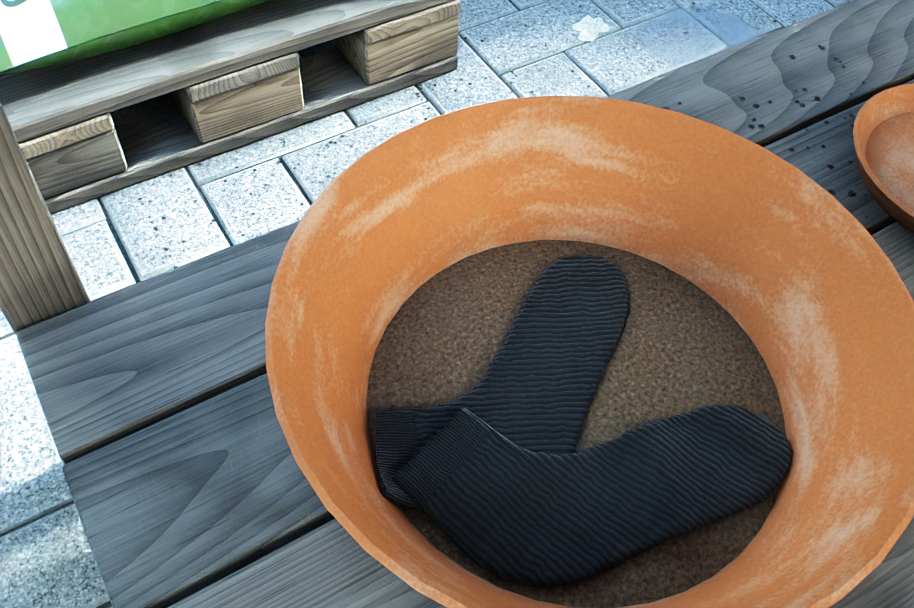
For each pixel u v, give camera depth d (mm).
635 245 631
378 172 562
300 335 496
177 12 965
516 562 486
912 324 490
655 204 615
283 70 1053
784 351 568
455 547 496
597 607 479
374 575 513
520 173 614
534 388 552
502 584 484
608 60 1232
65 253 592
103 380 587
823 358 541
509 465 513
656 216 618
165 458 554
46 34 909
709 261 608
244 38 1024
